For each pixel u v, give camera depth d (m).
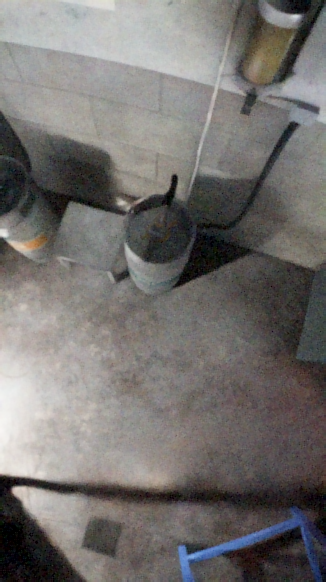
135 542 1.417
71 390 1.527
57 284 1.607
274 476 1.494
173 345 1.582
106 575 1.382
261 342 1.600
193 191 1.276
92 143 1.135
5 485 1.436
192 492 1.469
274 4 0.414
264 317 1.621
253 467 1.499
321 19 0.458
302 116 0.659
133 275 1.399
